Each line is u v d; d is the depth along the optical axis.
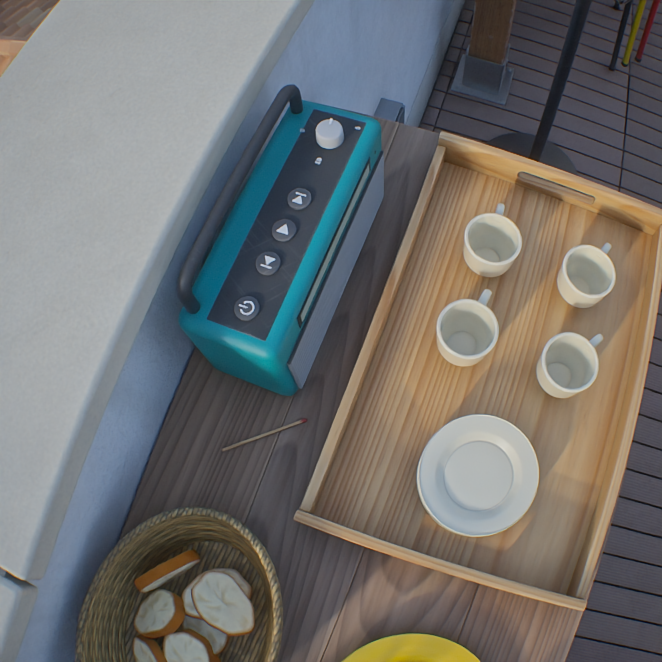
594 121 1.813
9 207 0.516
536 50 1.927
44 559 0.430
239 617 0.555
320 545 0.613
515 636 0.566
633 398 0.601
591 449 0.617
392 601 0.589
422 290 0.688
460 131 1.815
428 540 0.599
